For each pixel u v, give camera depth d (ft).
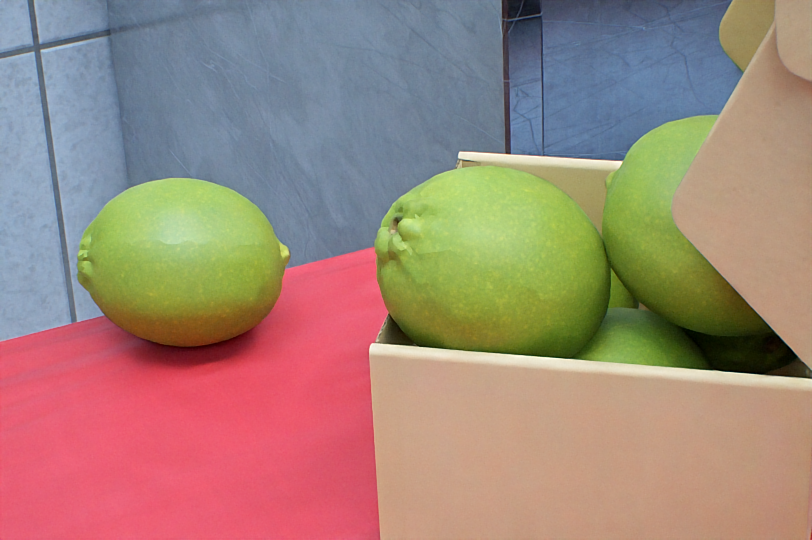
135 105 5.352
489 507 2.197
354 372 2.547
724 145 1.964
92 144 5.609
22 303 5.728
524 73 3.317
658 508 2.151
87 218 5.695
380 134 3.852
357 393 2.509
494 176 2.129
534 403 2.125
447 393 2.143
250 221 2.539
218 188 2.559
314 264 2.768
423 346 2.163
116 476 2.393
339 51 3.942
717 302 2.084
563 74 3.451
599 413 2.113
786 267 2.009
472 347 2.126
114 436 2.460
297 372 2.554
